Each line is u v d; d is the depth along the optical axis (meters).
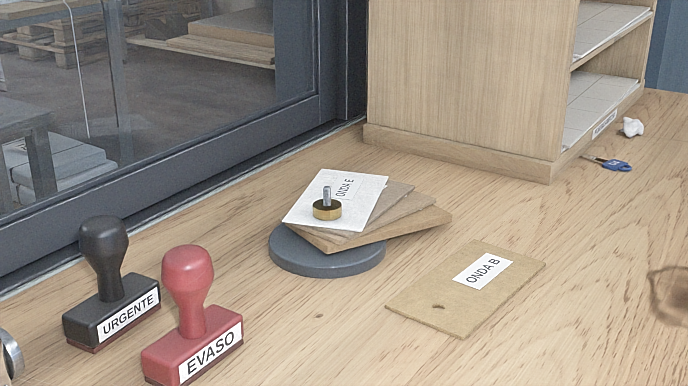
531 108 0.683
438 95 0.731
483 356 0.458
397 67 0.746
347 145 0.786
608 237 0.598
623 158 0.752
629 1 0.897
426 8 0.707
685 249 0.580
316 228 0.555
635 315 0.498
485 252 0.570
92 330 0.452
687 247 0.583
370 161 0.745
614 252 0.576
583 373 0.443
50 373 0.443
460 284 0.528
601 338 0.474
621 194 0.673
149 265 0.558
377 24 0.742
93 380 0.437
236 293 0.523
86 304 0.470
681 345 0.468
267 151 0.756
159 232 0.607
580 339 0.473
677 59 2.083
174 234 0.604
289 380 0.437
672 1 1.907
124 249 0.460
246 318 0.495
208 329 0.445
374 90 0.770
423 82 0.735
